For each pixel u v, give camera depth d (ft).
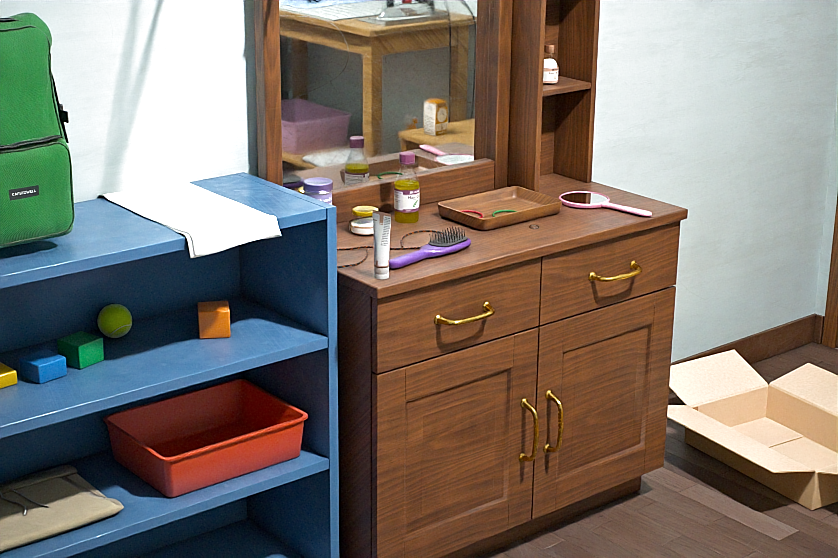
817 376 13.035
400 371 9.565
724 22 12.863
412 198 10.440
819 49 13.831
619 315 10.818
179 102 9.609
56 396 8.554
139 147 9.507
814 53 13.798
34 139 8.104
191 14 9.498
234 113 9.899
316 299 9.506
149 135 9.530
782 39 13.439
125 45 9.256
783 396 12.934
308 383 9.780
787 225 14.228
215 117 9.812
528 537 11.092
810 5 13.572
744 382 13.011
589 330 10.648
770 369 14.263
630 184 12.626
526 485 10.645
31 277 8.043
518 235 10.272
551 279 10.252
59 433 9.596
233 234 8.778
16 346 9.236
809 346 14.847
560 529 11.214
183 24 9.480
